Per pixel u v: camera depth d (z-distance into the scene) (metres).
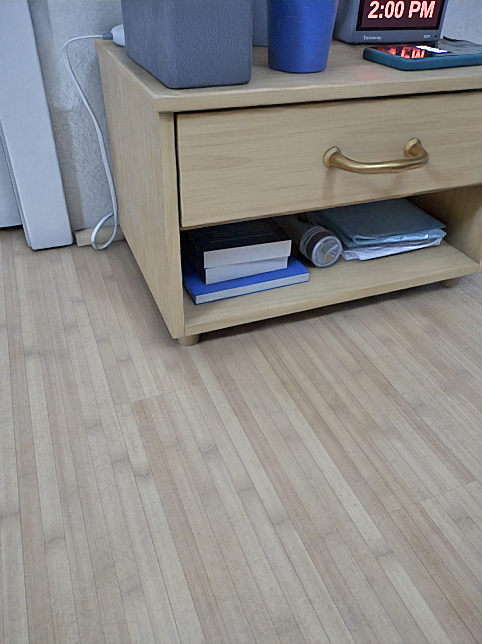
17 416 0.517
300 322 0.656
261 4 0.578
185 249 0.658
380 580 0.395
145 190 0.544
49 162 0.709
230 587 0.388
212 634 0.361
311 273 0.667
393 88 0.489
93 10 0.641
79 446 0.489
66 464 0.472
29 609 0.371
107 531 0.421
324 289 0.637
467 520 0.438
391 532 0.427
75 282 0.714
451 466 0.483
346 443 0.501
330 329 0.646
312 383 0.567
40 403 0.531
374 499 0.452
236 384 0.562
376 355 0.608
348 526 0.431
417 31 0.642
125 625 0.364
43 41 0.640
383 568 0.403
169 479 0.462
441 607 0.381
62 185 0.735
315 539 0.421
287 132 0.480
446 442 0.506
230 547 0.413
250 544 0.415
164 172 0.460
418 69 0.521
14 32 0.612
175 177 0.467
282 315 0.667
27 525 0.423
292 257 0.670
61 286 0.705
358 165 0.489
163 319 0.652
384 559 0.409
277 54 0.492
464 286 0.735
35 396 0.539
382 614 0.375
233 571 0.398
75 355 0.593
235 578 0.393
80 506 0.438
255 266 0.626
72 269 0.741
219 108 0.451
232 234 0.621
